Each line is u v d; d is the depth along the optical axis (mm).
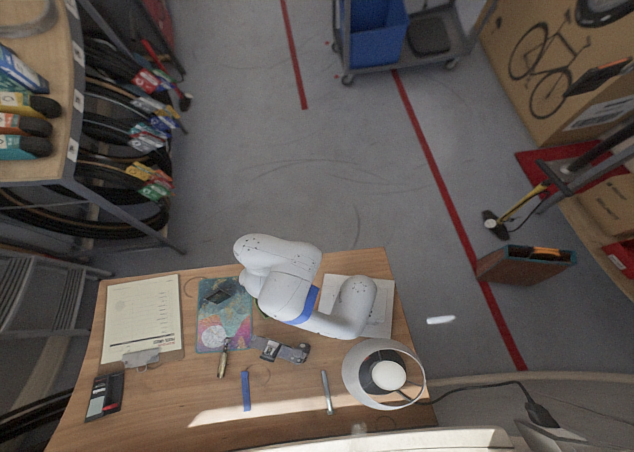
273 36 3060
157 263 2079
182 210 2252
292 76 2802
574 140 2254
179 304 1025
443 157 2298
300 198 2229
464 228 2037
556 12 2154
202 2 3308
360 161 2337
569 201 1877
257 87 2771
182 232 2171
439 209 2111
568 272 1867
